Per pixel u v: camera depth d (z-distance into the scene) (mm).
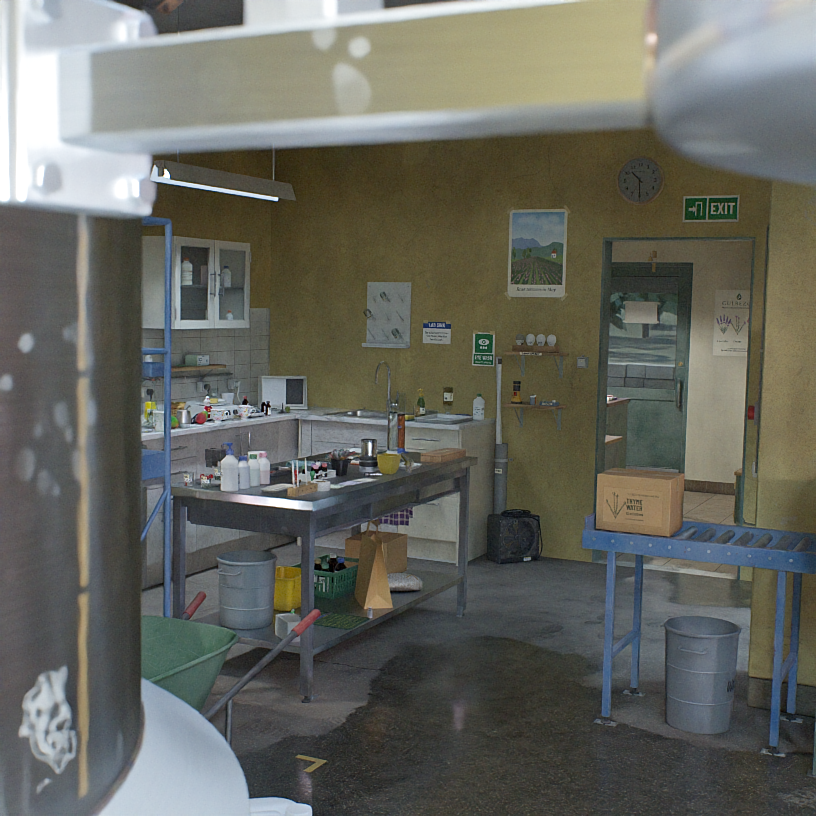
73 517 737
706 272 10652
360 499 5226
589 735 4606
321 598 5762
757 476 4892
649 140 7393
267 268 8644
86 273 743
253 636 5085
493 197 7876
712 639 4596
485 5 406
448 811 3888
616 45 384
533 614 6400
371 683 5180
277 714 4766
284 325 8661
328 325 8498
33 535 693
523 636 5969
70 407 728
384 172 8219
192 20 6835
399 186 8176
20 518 680
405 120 425
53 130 499
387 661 5503
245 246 7795
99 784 791
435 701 4963
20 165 486
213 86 461
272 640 5031
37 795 709
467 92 410
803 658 4855
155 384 7563
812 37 238
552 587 7025
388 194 8217
